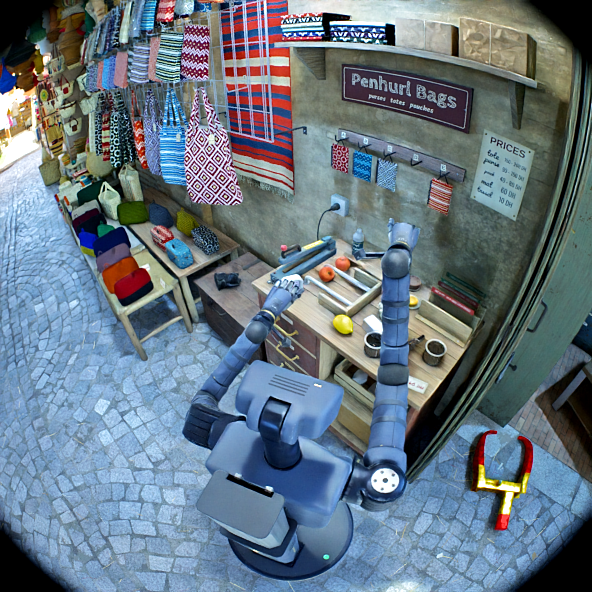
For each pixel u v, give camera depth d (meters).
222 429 0.752
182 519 1.387
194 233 2.276
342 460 0.654
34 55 2.882
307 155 1.623
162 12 1.248
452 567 1.082
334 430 1.686
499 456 1.524
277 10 1.181
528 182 0.877
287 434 0.516
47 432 1.688
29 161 7.510
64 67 3.842
